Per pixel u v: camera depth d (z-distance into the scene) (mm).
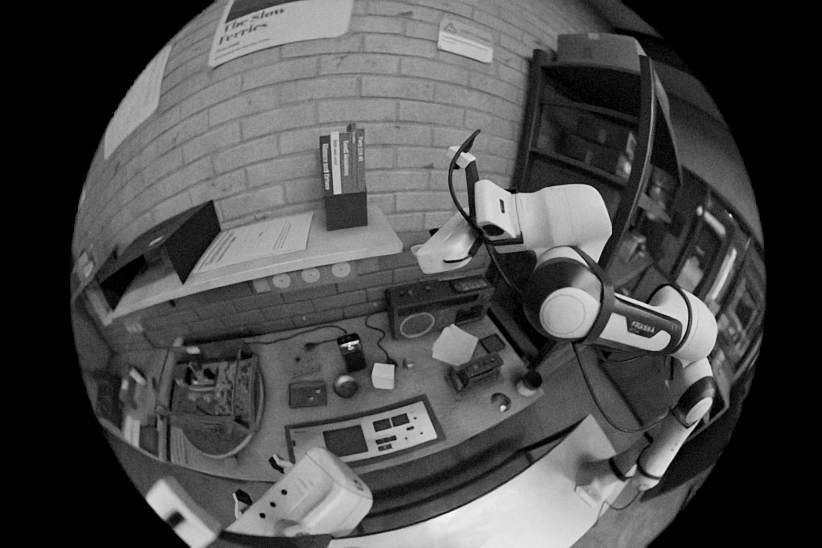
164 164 237
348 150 365
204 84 171
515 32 327
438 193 702
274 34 177
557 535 229
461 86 474
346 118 450
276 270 353
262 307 710
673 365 180
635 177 298
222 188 408
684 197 1807
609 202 1130
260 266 339
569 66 301
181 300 507
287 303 748
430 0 219
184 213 340
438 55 386
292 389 600
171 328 529
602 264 466
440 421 576
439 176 661
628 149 369
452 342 818
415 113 501
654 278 1223
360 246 408
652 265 1227
